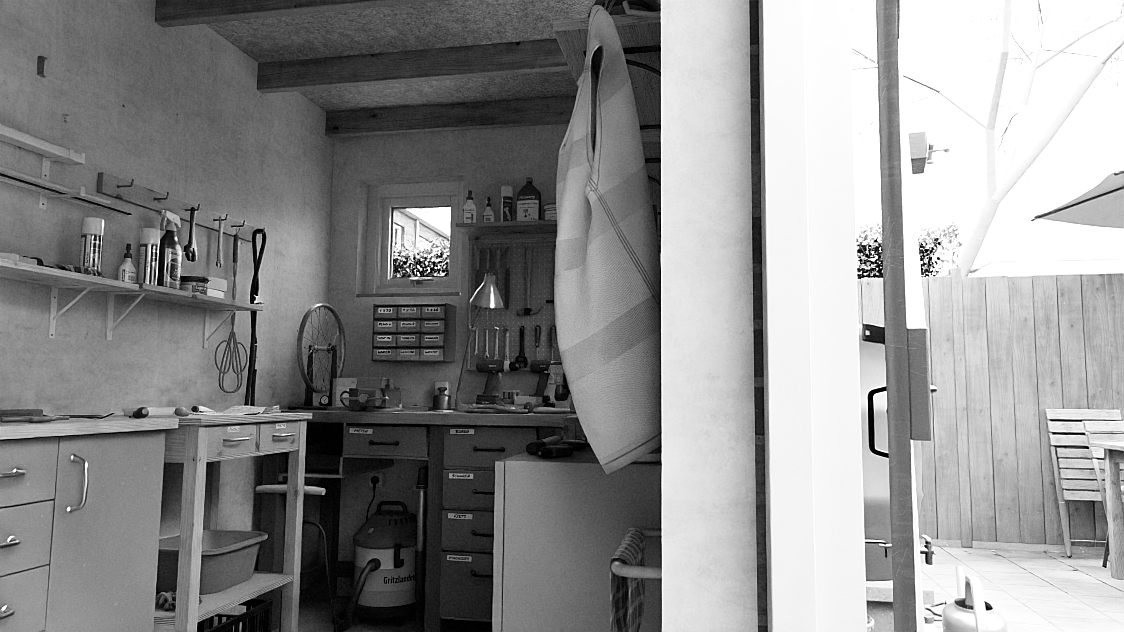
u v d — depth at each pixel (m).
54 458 1.852
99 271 2.239
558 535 1.363
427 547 2.997
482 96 3.588
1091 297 4.981
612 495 1.351
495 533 1.388
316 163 3.716
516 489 1.386
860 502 0.743
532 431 2.934
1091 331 4.962
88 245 2.258
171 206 2.692
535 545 1.369
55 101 2.249
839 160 0.778
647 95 1.765
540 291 3.575
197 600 2.246
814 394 0.761
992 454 5.016
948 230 5.419
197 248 2.856
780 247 0.765
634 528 1.256
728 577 0.809
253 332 3.101
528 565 1.368
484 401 3.456
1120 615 3.482
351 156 3.864
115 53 2.476
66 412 2.277
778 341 0.757
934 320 5.156
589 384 1.123
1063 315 5.003
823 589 0.743
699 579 0.814
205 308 2.889
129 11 2.537
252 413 2.589
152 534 2.170
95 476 1.973
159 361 2.657
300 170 3.572
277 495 3.151
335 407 3.226
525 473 1.385
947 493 5.039
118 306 2.477
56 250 2.247
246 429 2.490
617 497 1.348
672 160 0.863
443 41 3.030
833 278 0.768
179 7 2.635
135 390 2.546
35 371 2.175
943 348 5.128
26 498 1.777
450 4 2.740
